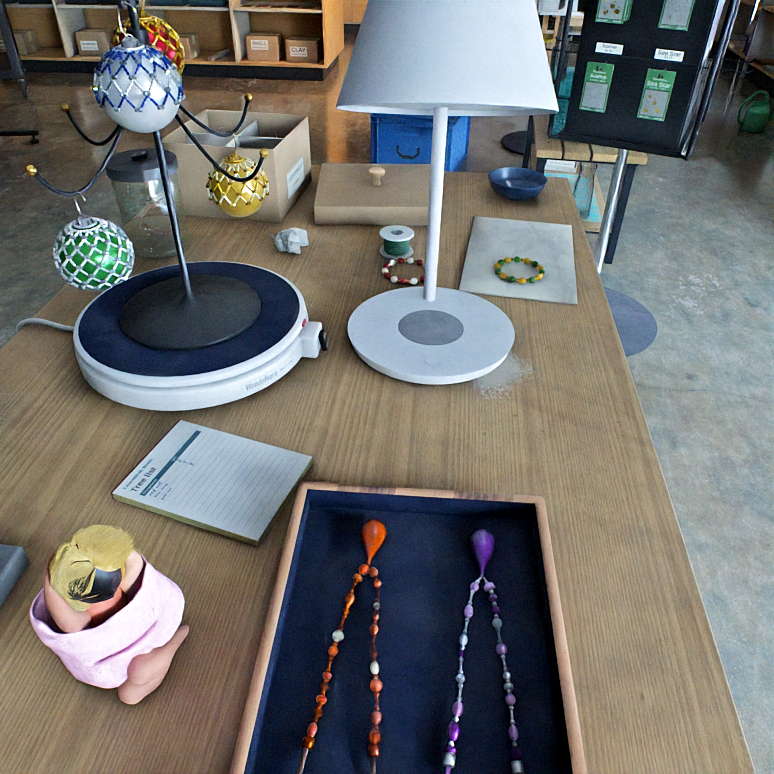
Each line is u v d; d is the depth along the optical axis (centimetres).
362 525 51.8
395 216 97.2
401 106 62.6
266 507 52.6
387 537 50.8
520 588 47.3
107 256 54.1
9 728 39.2
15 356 70.2
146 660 40.1
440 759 37.9
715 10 144.5
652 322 214.8
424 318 74.1
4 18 404.2
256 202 68.3
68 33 484.3
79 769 37.4
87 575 34.9
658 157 354.7
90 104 427.4
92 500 54.0
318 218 97.2
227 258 88.9
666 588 47.8
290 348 66.5
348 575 48.0
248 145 100.8
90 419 62.1
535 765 37.6
